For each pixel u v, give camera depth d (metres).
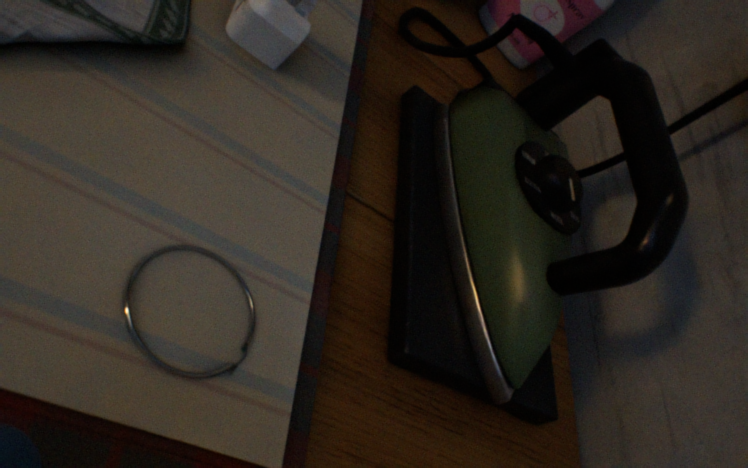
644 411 0.454
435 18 0.569
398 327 0.358
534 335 0.366
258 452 0.264
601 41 0.418
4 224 0.230
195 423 0.250
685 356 0.450
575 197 0.403
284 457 0.274
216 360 0.268
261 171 0.333
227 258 0.294
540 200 0.397
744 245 0.454
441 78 0.545
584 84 0.426
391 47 0.506
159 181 0.285
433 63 0.548
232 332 0.280
